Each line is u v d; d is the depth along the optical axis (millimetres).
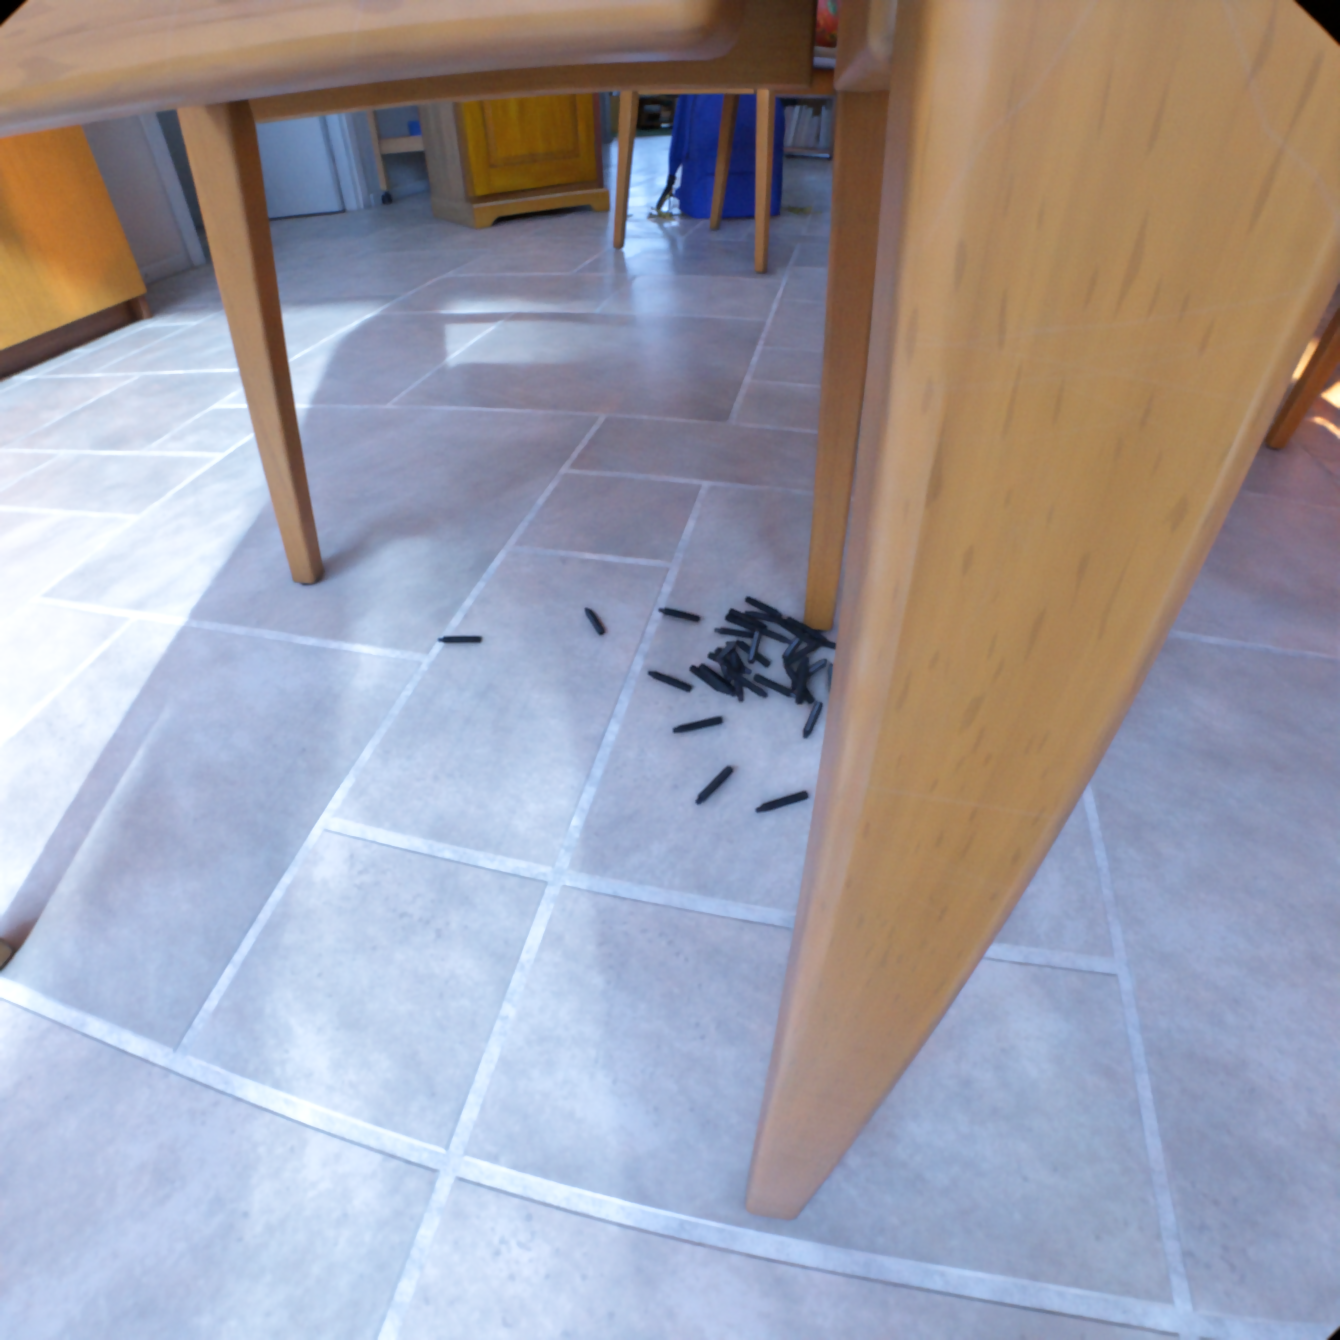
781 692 521
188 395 1080
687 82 328
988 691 66
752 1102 321
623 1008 358
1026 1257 265
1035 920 385
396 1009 356
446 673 550
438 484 782
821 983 113
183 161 2721
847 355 417
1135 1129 298
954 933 96
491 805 456
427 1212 286
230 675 554
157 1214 278
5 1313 246
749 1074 331
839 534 506
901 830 83
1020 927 382
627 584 630
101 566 690
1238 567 648
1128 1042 329
